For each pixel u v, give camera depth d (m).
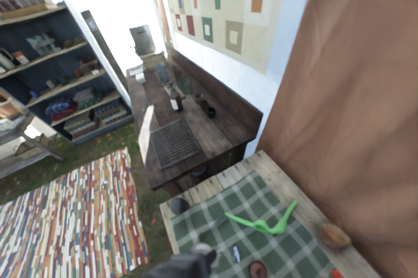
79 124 1.888
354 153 0.362
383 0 0.207
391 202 0.322
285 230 0.478
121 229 1.230
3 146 1.820
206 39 0.838
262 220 0.515
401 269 0.344
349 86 0.324
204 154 0.704
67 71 1.617
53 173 1.747
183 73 1.338
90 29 1.466
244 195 0.617
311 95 0.413
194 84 1.169
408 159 0.265
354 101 0.331
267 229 0.480
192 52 1.344
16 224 1.319
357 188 0.404
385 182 0.330
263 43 0.492
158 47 1.492
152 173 0.666
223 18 0.612
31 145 1.796
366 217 0.398
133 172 1.624
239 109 0.763
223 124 0.823
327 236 0.430
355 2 0.231
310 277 0.409
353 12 0.241
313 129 0.467
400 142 0.264
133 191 1.466
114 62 1.870
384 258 0.385
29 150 1.623
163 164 0.692
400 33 0.213
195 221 0.572
